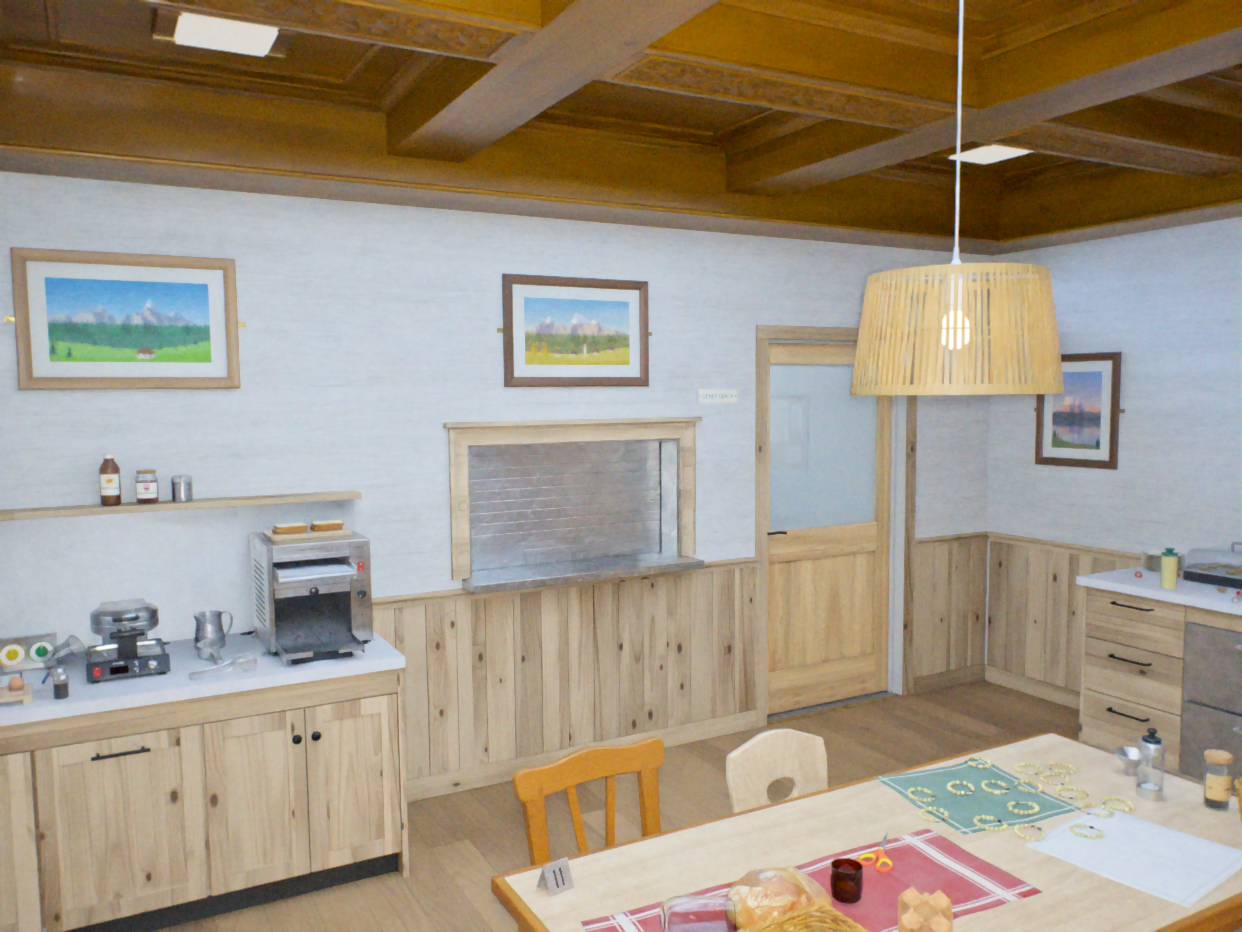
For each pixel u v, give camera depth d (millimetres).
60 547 3561
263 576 3564
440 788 4327
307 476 3977
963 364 1855
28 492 3511
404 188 3745
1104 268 5159
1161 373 4914
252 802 3328
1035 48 3027
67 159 3239
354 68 3334
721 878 2068
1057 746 2812
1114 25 2795
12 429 3474
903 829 2290
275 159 3561
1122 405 5108
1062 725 5162
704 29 2697
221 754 3261
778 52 2821
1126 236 5042
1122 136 3584
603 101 3757
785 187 4416
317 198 3919
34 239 3465
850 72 2953
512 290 4334
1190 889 2003
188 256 3689
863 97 3066
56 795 3034
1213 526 4723
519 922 1951
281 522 3929
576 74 2822
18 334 3440
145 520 3690
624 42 2568
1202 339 4725
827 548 5475
